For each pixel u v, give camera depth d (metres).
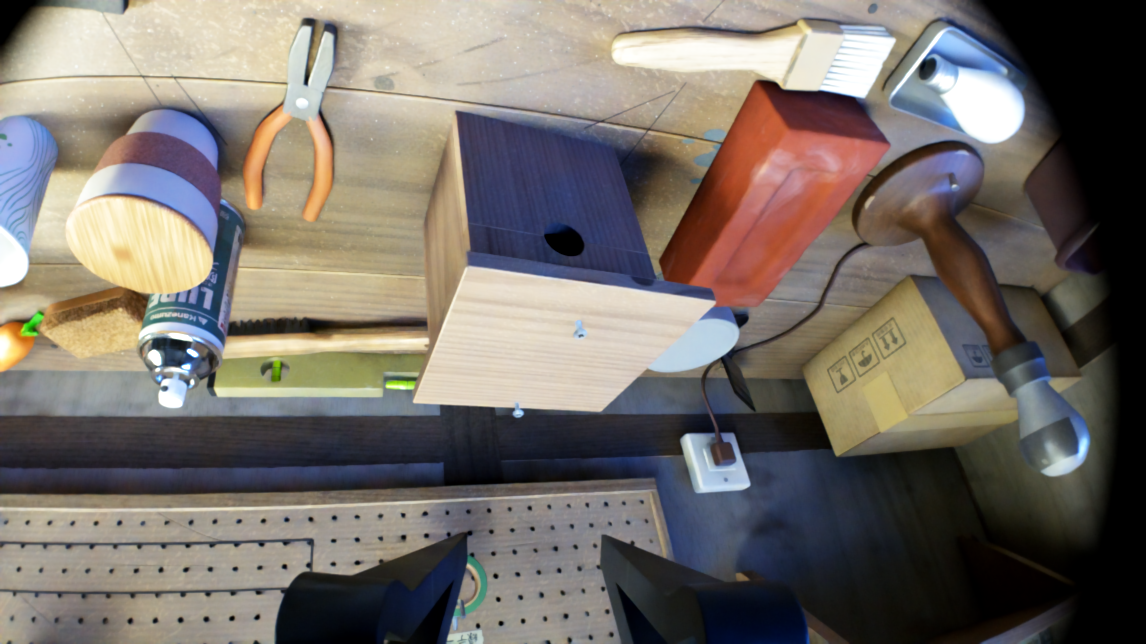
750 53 0.351
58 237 0.432
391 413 0.693
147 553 0.515
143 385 0.632
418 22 0.327
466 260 0.277
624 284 0.309
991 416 0.708
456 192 0.367
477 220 0.338
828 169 0.395
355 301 0.572
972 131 0.381
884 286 0.664
